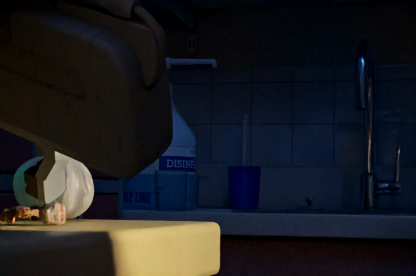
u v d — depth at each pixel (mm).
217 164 2273
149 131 452
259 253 1654
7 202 1010
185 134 2044
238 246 1665
